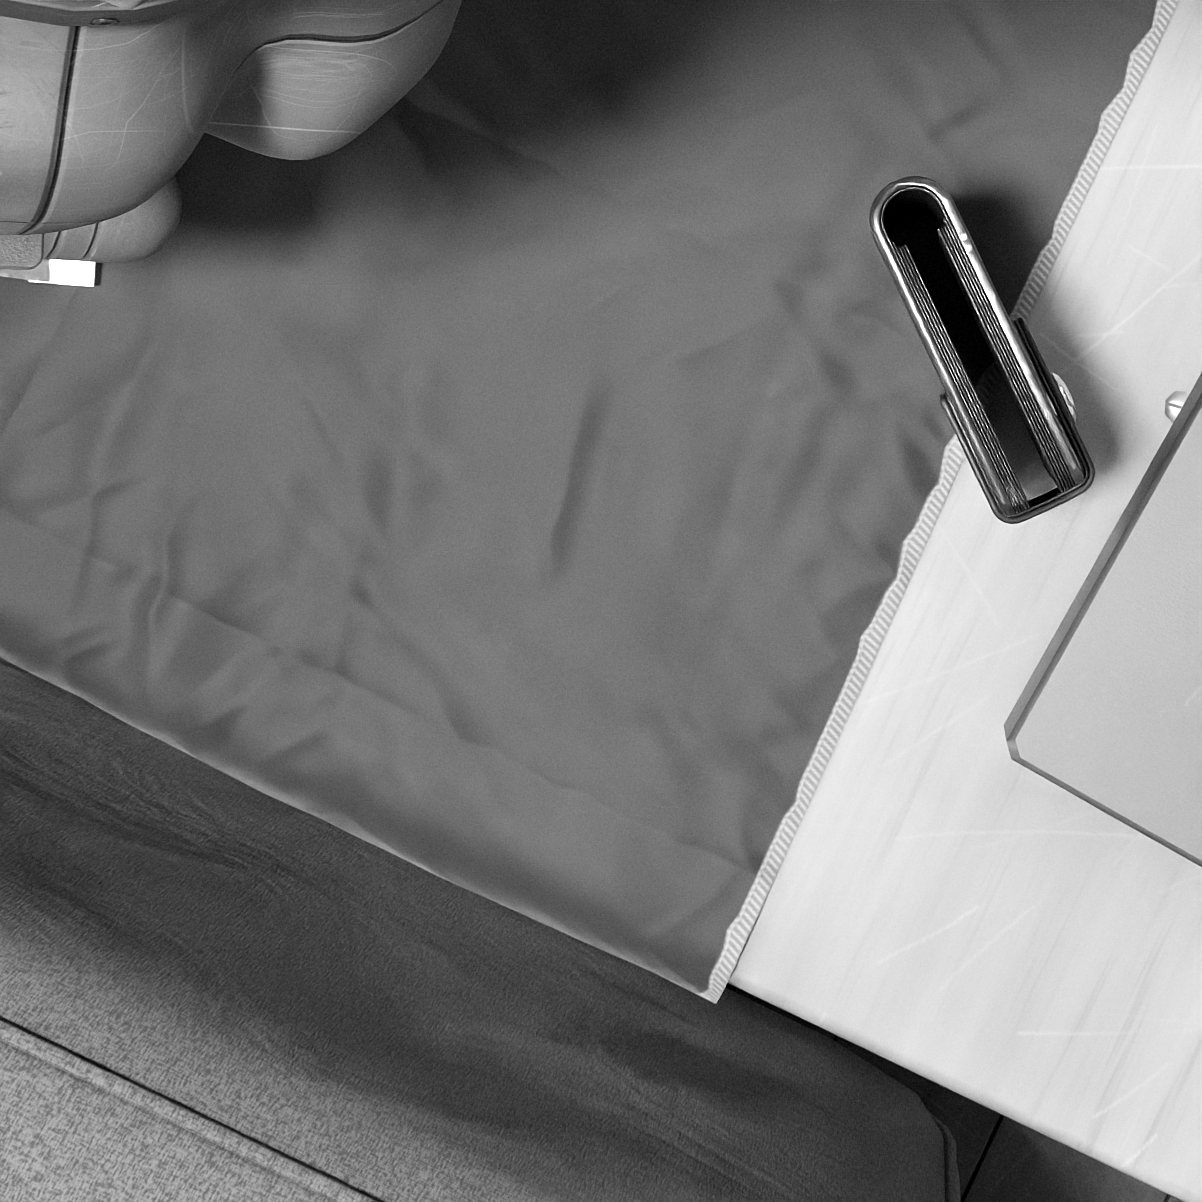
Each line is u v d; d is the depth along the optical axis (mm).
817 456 811
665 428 811
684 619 809
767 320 812
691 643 809
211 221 813
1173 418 811
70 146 492
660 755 808
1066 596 810
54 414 811
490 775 807
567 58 814
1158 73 815
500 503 810
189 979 1029
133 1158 950
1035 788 809
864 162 813
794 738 808
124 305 812
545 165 813
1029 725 767
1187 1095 806
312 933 1150
